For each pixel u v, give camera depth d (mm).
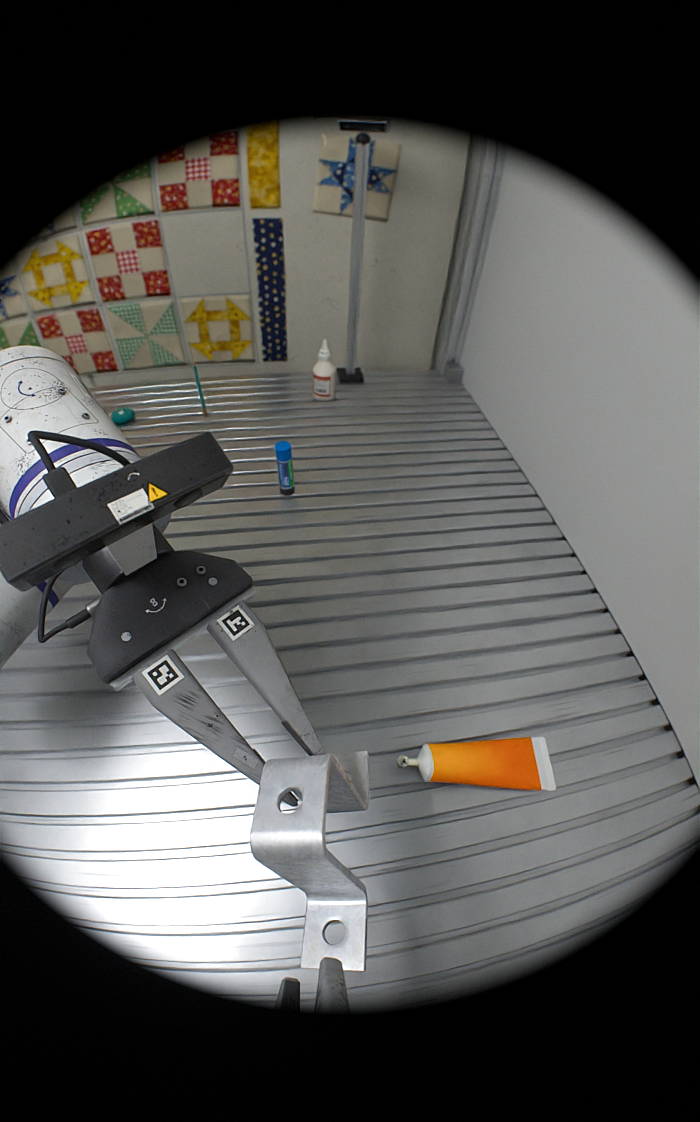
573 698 469
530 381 684
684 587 424
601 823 379
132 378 982
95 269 762
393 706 457
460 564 601
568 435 604
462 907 333
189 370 993
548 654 506
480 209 688
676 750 426
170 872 341
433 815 387
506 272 699
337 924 323
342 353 1017
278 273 841
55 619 507
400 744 431
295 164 672
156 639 238
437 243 828
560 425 620
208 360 978
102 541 190
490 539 631
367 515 653
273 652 266
